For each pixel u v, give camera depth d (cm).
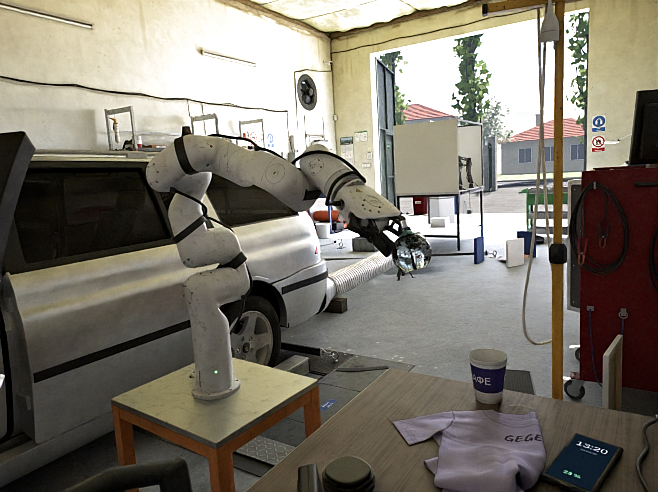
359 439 87.2
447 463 77.6
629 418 89.2
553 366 118.3
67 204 580.0
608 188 224.1
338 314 420.9
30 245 206.9
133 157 252.1
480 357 101.9
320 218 998.8
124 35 638.2
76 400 194.8
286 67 926.4
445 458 78.7
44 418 184.9
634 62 770.7
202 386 123.3
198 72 744.4
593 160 820.0
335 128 1077.8
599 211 227.4
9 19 524.3
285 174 96.2
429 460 78.5
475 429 87.0
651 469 74.7
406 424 90.7
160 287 227.1
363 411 97.1
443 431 85.9
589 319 236.5
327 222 995.4
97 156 238.7
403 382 109.1
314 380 129.1
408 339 349.7
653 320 222.5
